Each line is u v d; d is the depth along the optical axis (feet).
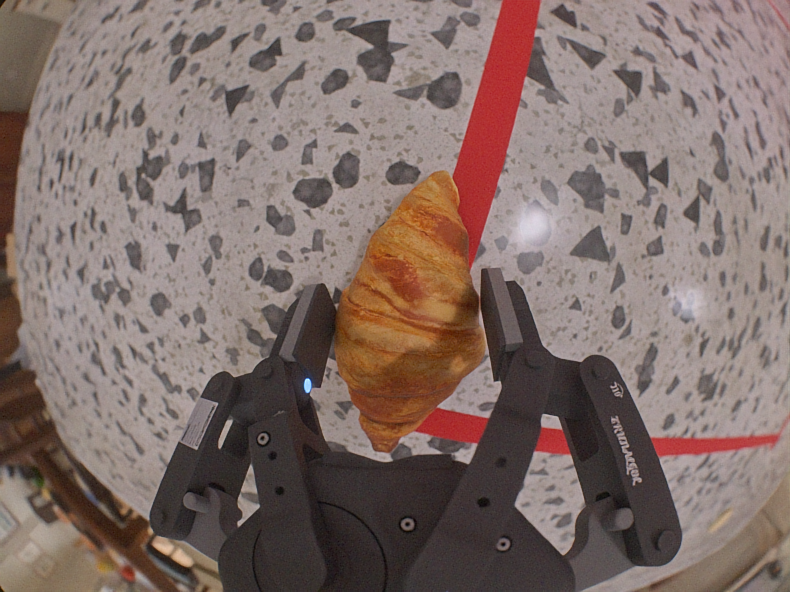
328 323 0.381
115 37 0.328
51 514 3.175
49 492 1.258
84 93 0.374
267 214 0.438
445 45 0.346
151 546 3.748
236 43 0.356
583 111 0.352
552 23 0.310
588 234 0.403
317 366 0.333
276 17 0.341
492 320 0.295
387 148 0.400
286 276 0.461
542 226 0.409
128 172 0.433
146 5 0.305
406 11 0.331
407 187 0.412
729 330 0.408
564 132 0.366
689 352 0.433
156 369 0.550
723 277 0.383
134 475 0.741
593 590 0.778
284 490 0.178
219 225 0.448
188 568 3.770
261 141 0.407
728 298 0.391
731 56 0.215
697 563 1.518
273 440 0.198
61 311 0.566
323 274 0.455
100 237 0.478
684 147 0.334
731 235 0.357
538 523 0.583
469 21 0.328
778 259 0.335
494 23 0.325
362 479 0.186
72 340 0.588
